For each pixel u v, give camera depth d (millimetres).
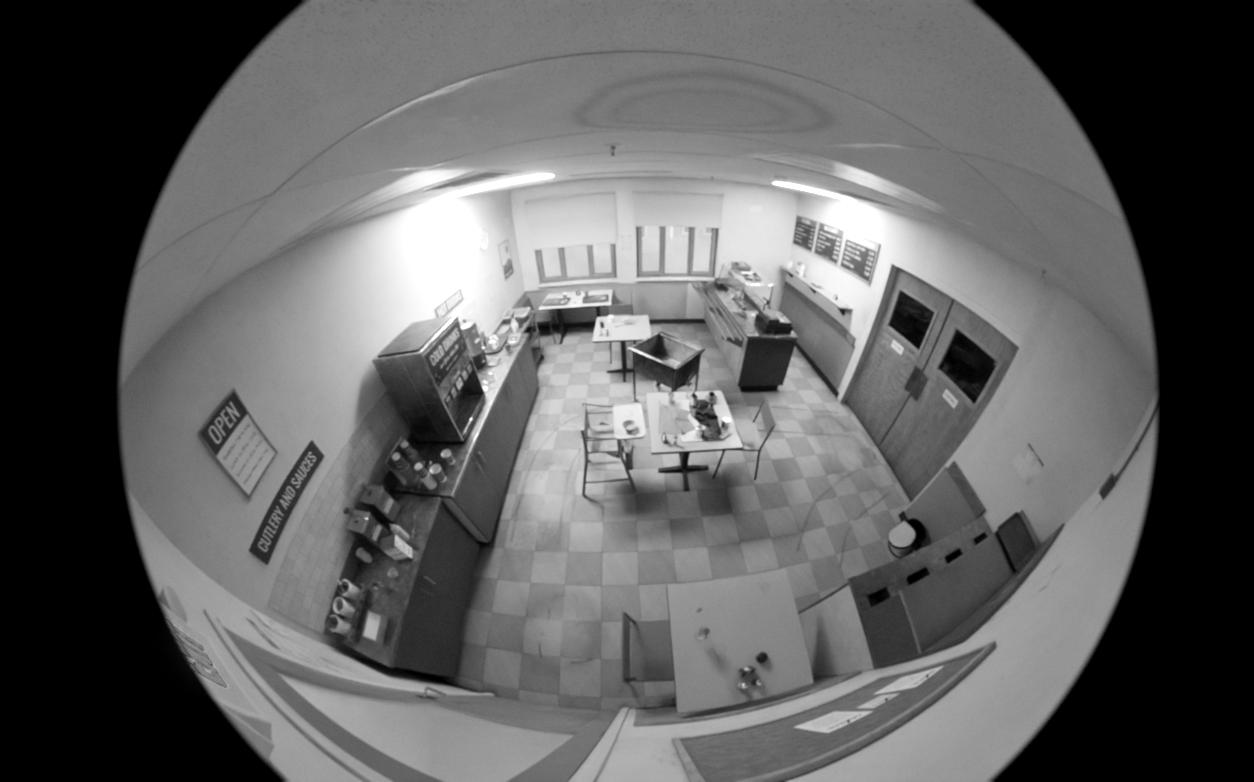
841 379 3823
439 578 1618
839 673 1095
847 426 3498
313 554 956
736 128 566
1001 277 1157
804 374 4435
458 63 150
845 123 324
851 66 134
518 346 3406
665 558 2363
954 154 208
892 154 392
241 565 424
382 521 1584
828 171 1004
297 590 740
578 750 510
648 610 2014
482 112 334
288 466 920
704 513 2695
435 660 1264
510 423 3065
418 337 1825
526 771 303
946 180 368
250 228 224
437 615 1469
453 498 1837
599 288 5289
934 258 1892
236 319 548
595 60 216
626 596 2108
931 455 2239
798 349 5030
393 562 1370
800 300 4772
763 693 998
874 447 3177
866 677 765
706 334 5443
